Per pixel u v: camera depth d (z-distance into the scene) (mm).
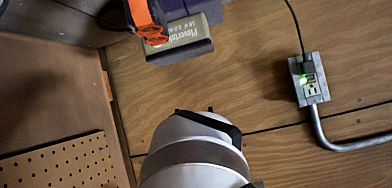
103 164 516
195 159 128
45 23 406
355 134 528
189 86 629
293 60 515
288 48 563
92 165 482
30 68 414
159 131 185
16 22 368
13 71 378
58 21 414
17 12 340
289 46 562
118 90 685
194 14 360
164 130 181
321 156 550
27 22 381
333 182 544
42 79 436
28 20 375
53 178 382
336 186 542
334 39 535
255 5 579
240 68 594
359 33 519
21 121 373
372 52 513
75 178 429
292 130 566
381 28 505
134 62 669
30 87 405
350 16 523
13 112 362
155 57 369
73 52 542
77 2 369
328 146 527
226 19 599
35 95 412
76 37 514
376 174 517
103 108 602
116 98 688
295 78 515
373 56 513
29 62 414
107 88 661
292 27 559
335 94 539
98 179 488
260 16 577
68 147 433
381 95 511
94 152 499
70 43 539
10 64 374
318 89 503
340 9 528
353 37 523
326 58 541
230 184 118
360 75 522
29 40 425
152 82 657
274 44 571
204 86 619
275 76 573
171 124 183
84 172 455
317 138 538
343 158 537
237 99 598
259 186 149
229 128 155
